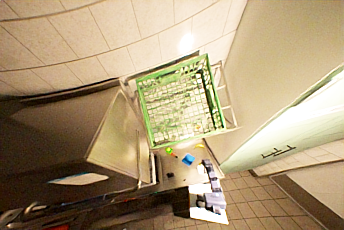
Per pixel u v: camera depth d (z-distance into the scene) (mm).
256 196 1439
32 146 318
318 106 397
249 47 471
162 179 1068
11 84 576
